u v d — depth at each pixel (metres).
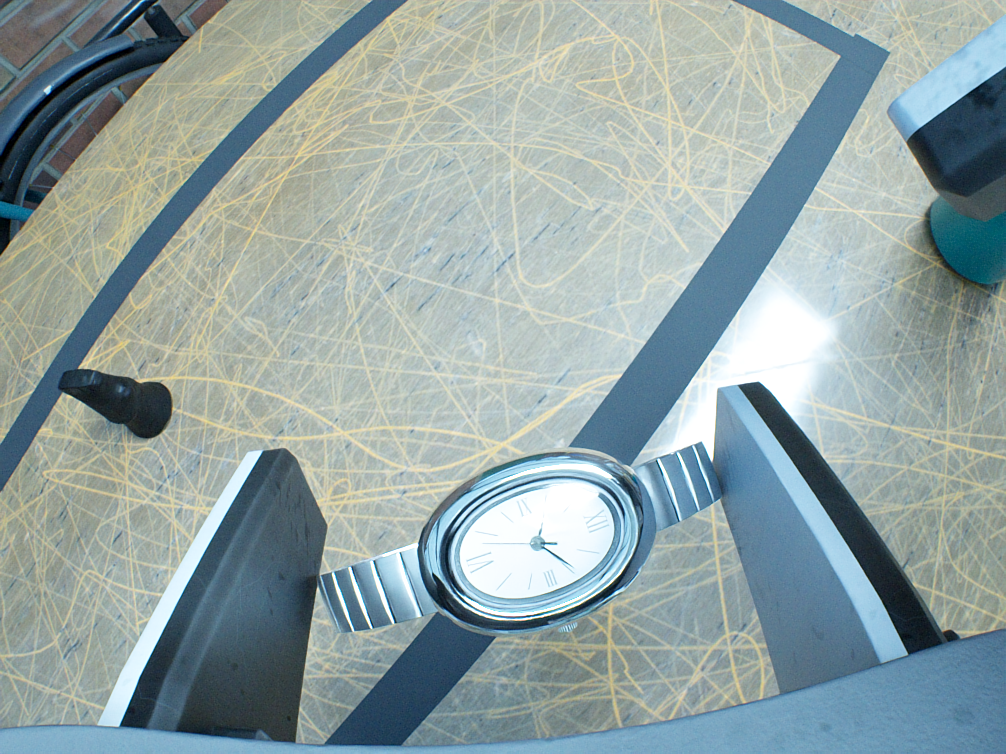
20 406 0.383
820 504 0.064
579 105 0.384
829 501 0.064
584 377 0.330
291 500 0.093
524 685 0.288
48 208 0.442
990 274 0.290
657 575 0.296
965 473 0.282
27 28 0.832
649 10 0.405
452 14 0.428
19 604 0.336
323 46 0.437
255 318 0.369
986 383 0.294
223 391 0.358
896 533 0.281
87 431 0.366
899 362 0.307
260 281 0.377
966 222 0.279
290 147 0.407
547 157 0.374
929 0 0.382
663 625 0.288
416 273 0.362
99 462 0.357
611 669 0.285
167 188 0.417
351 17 0.445
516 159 0.377
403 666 0.298
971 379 0.296
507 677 0.290
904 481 0.288
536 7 0.419
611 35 0.401
